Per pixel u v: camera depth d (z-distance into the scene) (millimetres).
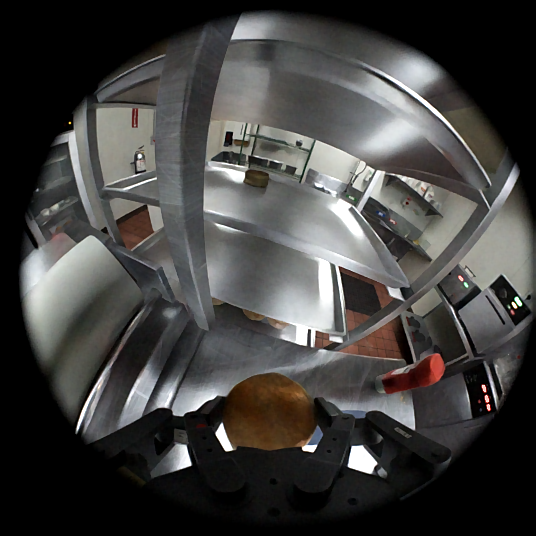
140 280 191
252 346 274
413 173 190
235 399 87
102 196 165
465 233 106
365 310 1700
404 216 1967
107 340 86
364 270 191
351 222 398
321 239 243
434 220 1742
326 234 266
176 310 206
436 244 1666
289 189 464
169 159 67
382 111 77
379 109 76
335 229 303
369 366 296
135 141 1090
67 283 52
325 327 351
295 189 493
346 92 73
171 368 192
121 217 1489
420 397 722
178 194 84
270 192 370
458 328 687
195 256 137
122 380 101
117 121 643
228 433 63
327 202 492
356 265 188
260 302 353
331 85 70
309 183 2003
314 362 281
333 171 1842
